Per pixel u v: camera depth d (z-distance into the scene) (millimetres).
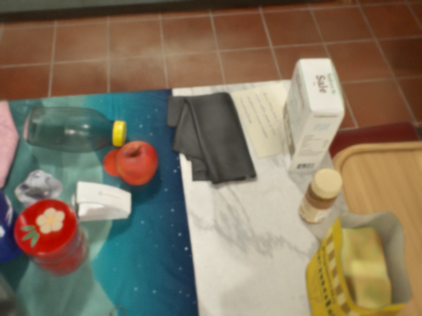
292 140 684
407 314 703
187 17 2240
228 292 624
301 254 656
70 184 714
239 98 819
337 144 1292
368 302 512
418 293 721
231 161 728
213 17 2243
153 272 637
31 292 619
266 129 781
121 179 721
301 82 626
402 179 840
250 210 695
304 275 639
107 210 668
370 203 811
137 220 681
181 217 685
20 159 739
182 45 2128
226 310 610
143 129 777
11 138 738
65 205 595
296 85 651
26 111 795
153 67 2045
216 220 685
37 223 579
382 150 876
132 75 2016
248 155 737
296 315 608
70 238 571
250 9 2281
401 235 493
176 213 689
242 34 2176
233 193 711
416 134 1317
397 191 825
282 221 685
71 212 589
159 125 783
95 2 2114
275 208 697
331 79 625
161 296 619
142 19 2229
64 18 2222
